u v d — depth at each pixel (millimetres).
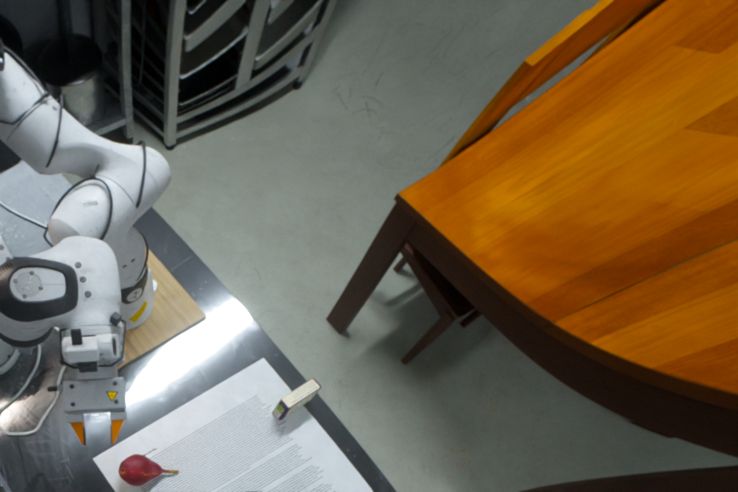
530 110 1298
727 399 1100
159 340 1114
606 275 1175
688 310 1139
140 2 1944
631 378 1150
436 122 2222
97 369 668
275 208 2190
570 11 2238
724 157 1212
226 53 2083
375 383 1951
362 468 1014
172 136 2237
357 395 1947
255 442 1048
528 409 1863
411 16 2351
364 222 2135
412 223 1316
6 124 715
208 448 1054
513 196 1250
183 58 1980
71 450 1083
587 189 1231
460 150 1325
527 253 1209
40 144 728
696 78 1259
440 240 1262
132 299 1032
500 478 1811
